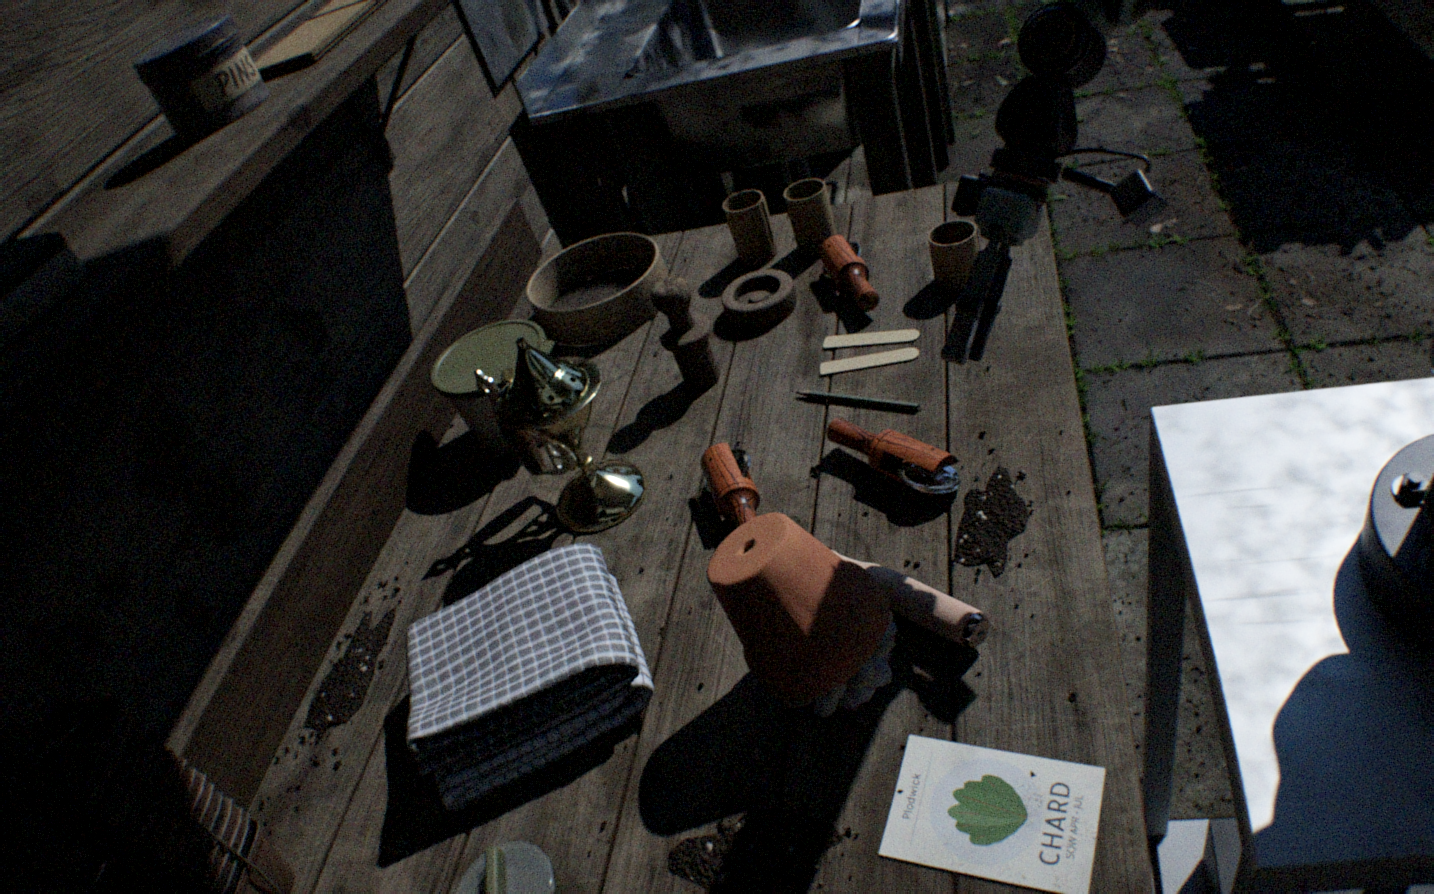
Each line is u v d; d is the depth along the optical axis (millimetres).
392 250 1069
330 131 982
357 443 942
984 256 638
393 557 943
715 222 2342
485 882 612
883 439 817
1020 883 561
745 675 726
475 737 681
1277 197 2331
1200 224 2332
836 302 1064
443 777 707
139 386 736
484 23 1476
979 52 3449
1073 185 2621
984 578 732
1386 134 2425
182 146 693
